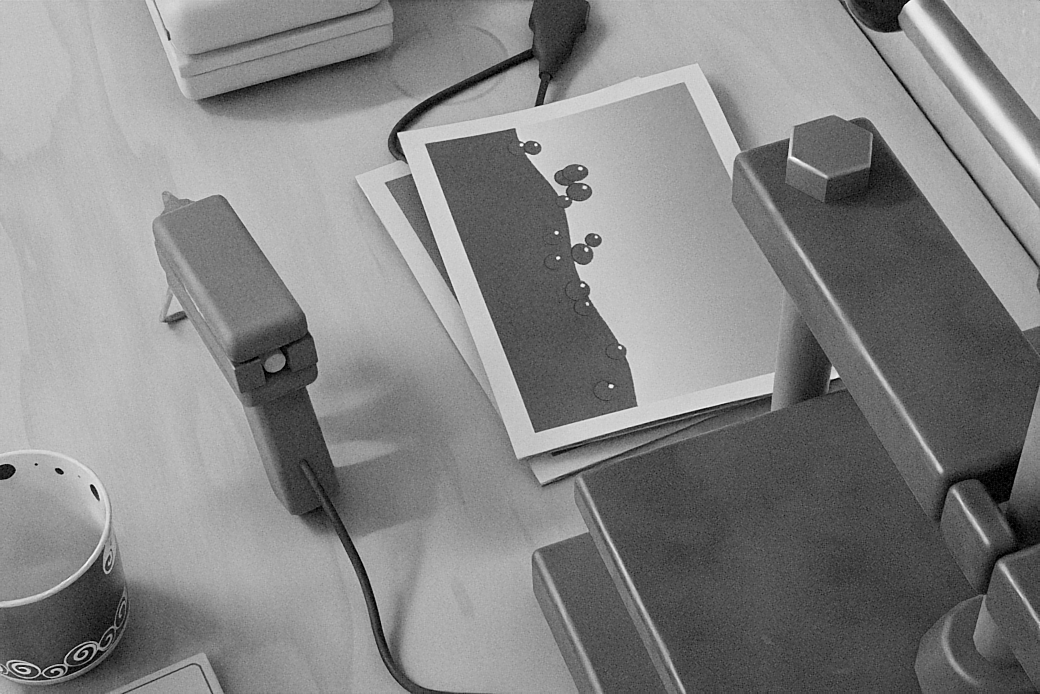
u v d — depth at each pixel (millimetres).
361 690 912
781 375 861
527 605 939
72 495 912
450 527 969
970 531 668
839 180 756
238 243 947
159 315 1047
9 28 1218
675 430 999
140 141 1150
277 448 945
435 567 954
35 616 857
